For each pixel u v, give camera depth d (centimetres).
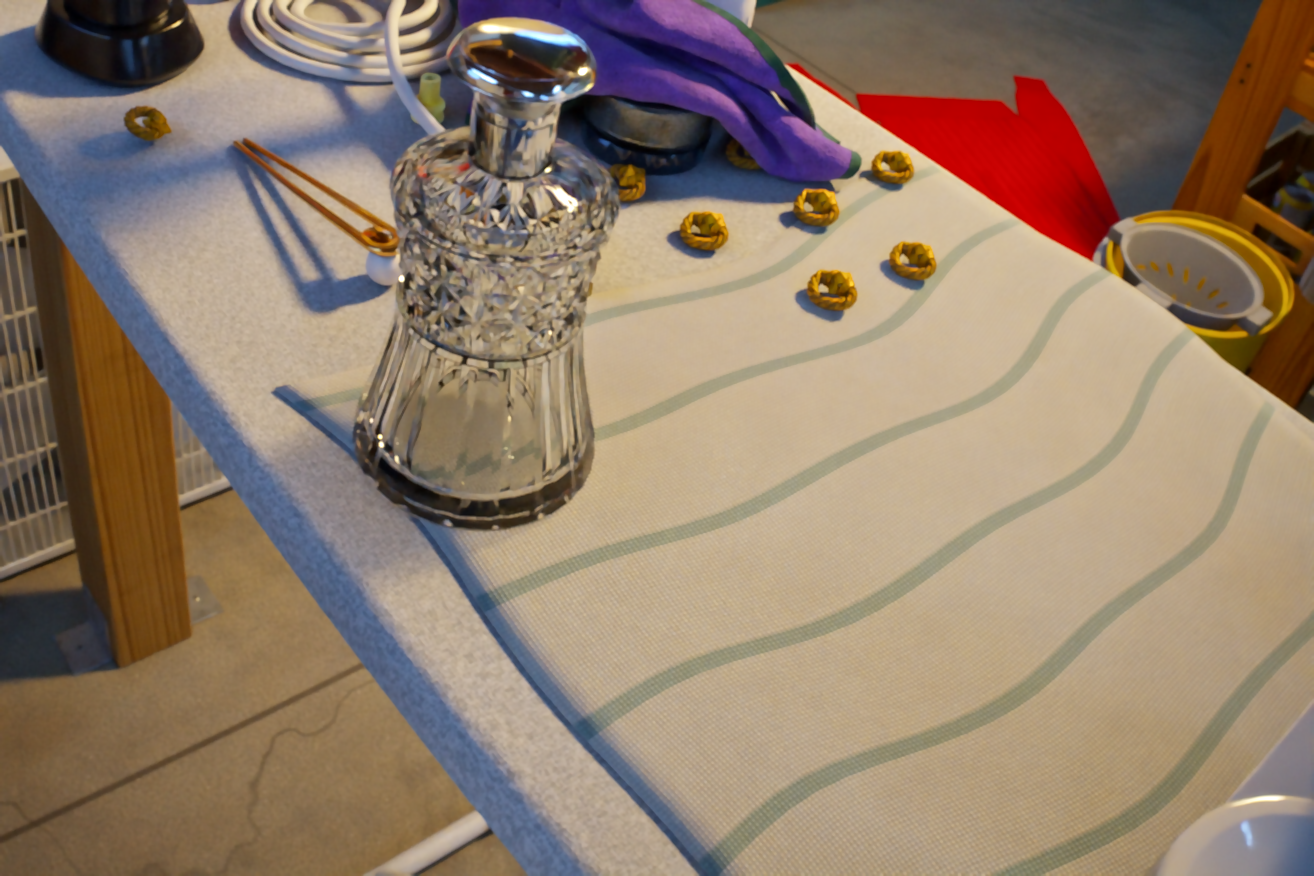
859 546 42.3
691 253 54.4
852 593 40.6
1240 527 45.2
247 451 42.2
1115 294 56.2
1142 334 54.0
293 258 50.4
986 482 45.5
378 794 125.8
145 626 131.3
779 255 54.9
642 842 32.7
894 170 61.1
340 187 54.6
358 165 56.1
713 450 45.0
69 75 58.7
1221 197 194.2
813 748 35.6
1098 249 182.2
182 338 45.8
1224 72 301.1
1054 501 45.2
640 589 39.6
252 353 45.7
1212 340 165.8
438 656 36.7
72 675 130.7
